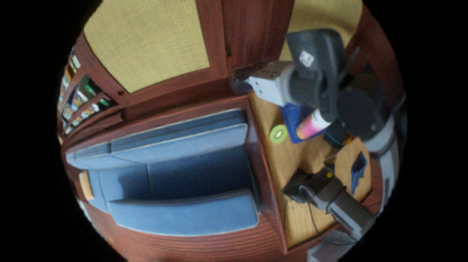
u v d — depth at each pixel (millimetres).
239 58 457
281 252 927
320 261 293
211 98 510
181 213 588
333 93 132
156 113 498
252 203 609
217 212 594
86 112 467
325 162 401
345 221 150
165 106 507
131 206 580
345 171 394
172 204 612
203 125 563
